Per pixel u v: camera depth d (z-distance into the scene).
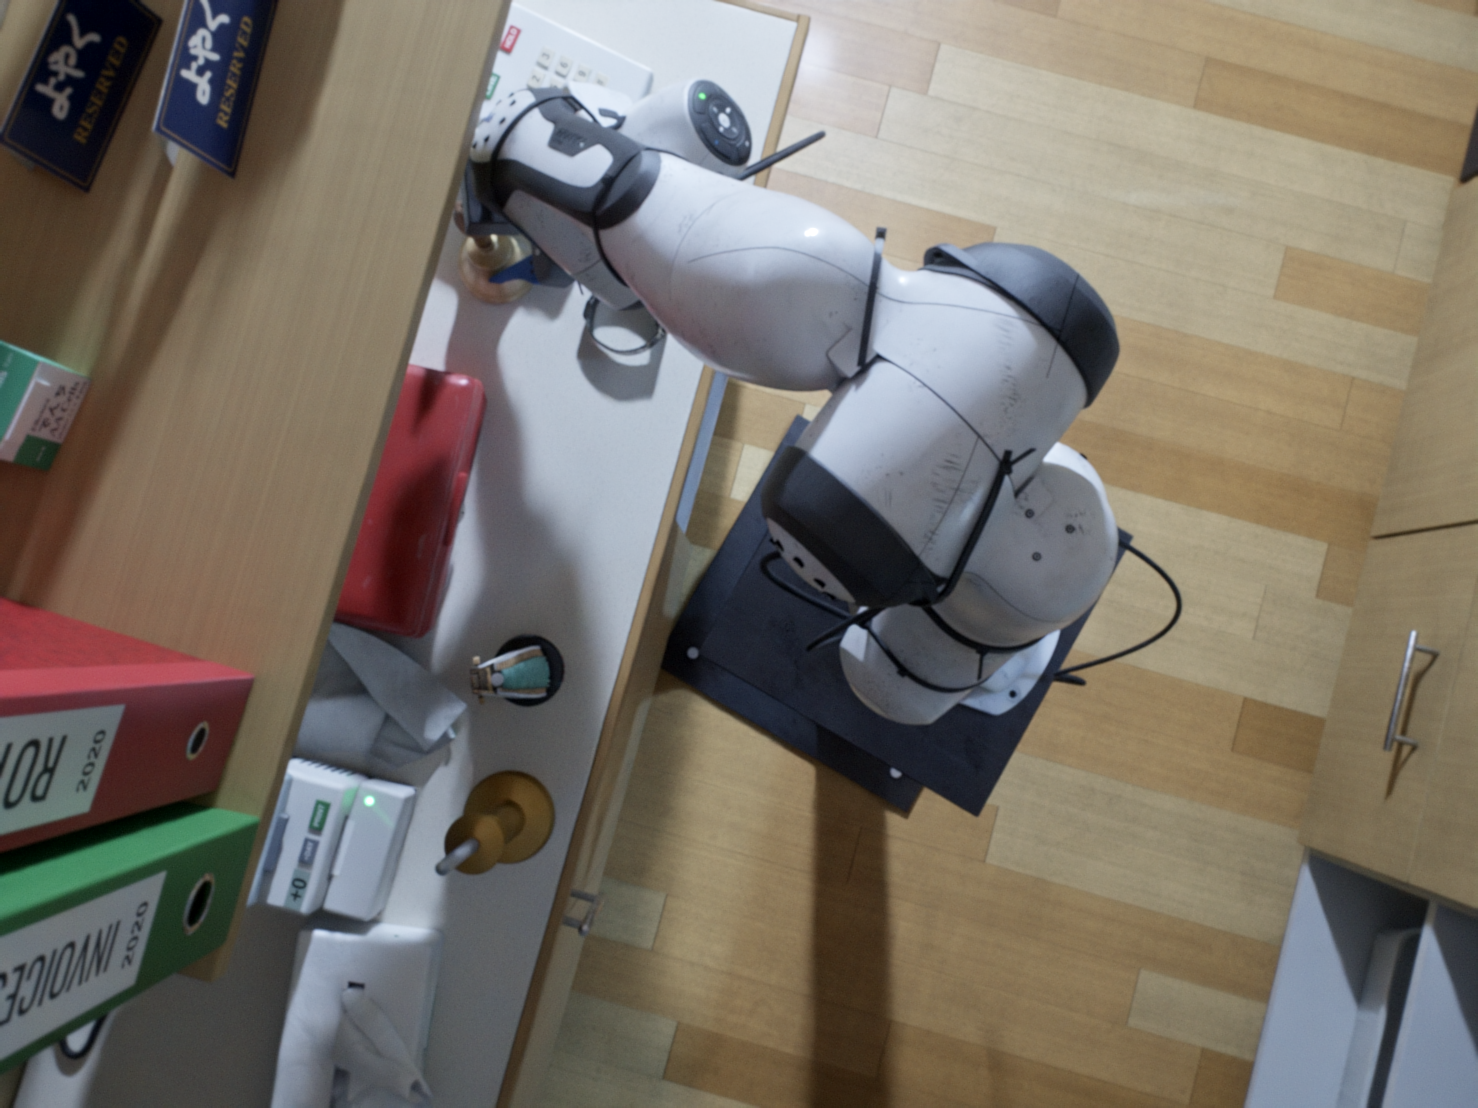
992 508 0.654
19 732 0.529
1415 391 2.016
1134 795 2.107
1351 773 1.891
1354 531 2.137
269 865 1.111
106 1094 1.201
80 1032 1.205
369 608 1.150
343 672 1.226
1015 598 0.702
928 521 0.643
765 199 0.703
